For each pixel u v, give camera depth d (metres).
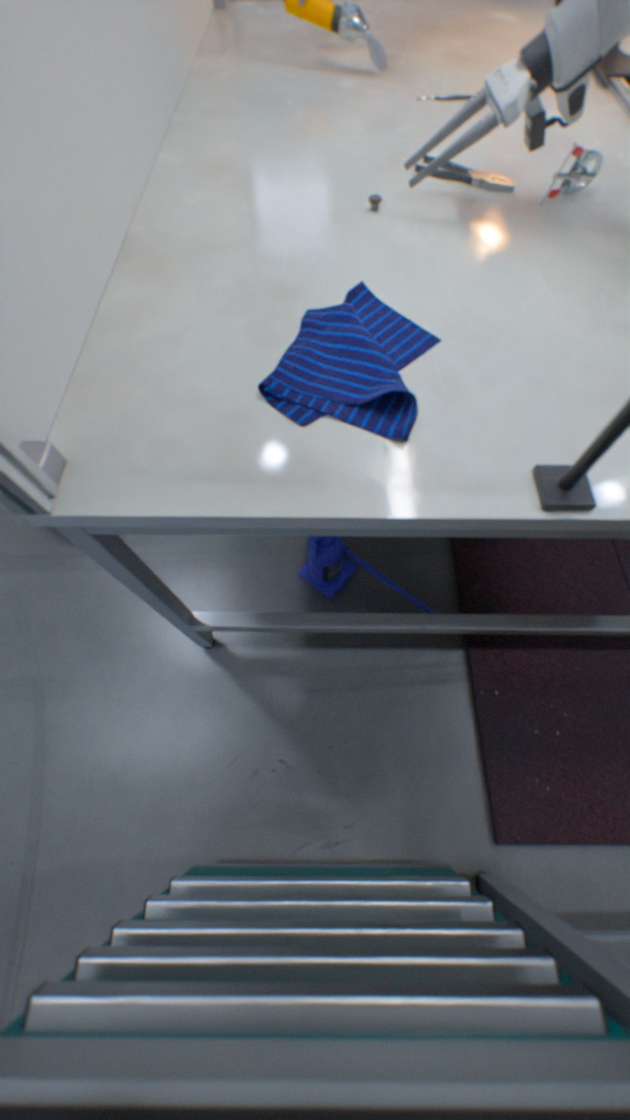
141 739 1.029
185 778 0.991
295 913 0.573
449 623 0.926
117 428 0.526
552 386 0.553
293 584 1.206
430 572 1.220
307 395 0.542
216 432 0.522
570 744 0.999
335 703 1.063
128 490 0.484
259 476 0.492
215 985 0.369
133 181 0.739
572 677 1.067
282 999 0.352
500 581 1.184
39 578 1.219
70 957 0.851
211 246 0.699
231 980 0.413
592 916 0.875
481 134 0.620
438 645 1.126
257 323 0.612
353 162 0.821
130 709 1.059
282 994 0.356
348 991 0.361
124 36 0.703
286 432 0.521
